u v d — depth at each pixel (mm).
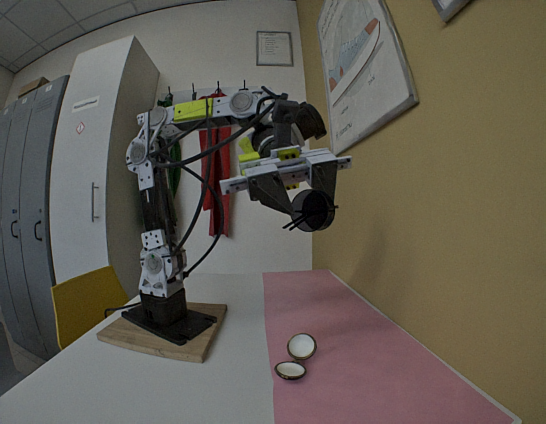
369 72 495
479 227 226
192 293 666
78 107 783
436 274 316
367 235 603
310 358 336
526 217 145
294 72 1284
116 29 1196
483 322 191
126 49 802
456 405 143
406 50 335
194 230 1234
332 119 832
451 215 287
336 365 307
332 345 372
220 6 1257
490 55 152
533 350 93
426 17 244
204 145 1167
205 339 374
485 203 215
